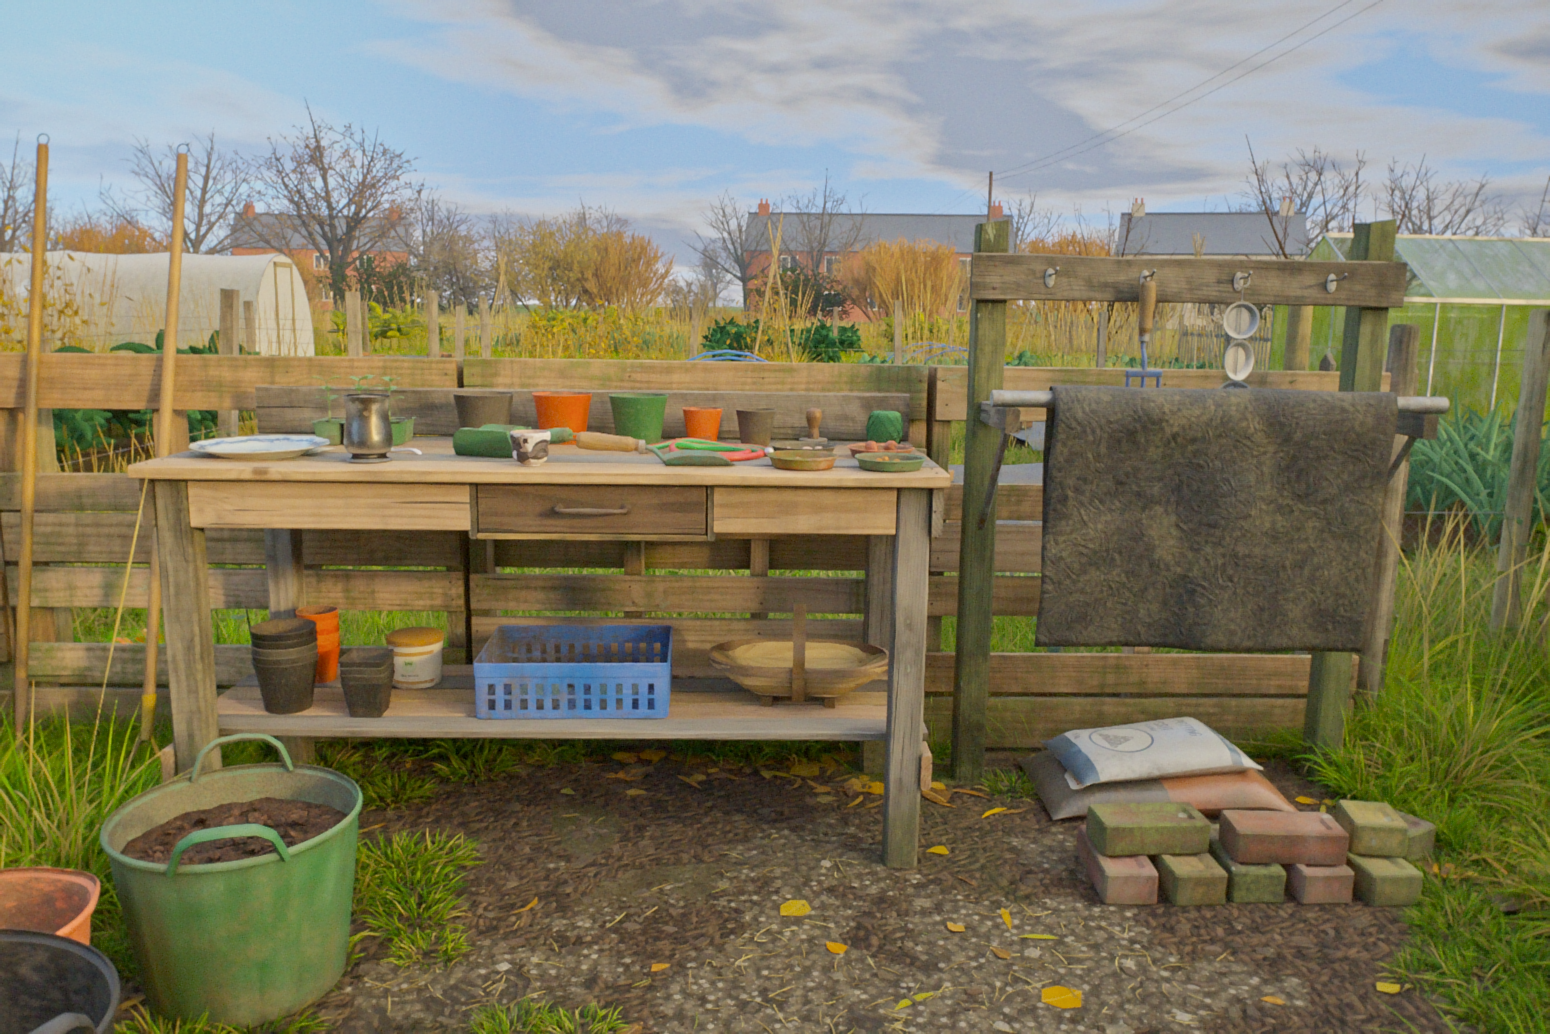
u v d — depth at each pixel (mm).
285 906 1736
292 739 2751
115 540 2794
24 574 2664
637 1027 1785
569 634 2663
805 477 2155
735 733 2343
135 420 8515
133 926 1732
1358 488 2391
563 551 2938
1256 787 2565
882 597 2724
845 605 2868
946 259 48596
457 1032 1767
